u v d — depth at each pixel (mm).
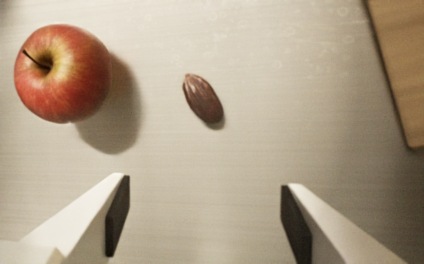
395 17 271
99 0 342
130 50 335
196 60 319
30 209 368
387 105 282
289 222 128
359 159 288
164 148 329
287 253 304
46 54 298
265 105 305
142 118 334
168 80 327
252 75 307
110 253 124
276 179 305
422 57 267
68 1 350
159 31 327
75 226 104
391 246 284
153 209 334
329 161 294
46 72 301
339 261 90
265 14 303
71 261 91
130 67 336
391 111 281
